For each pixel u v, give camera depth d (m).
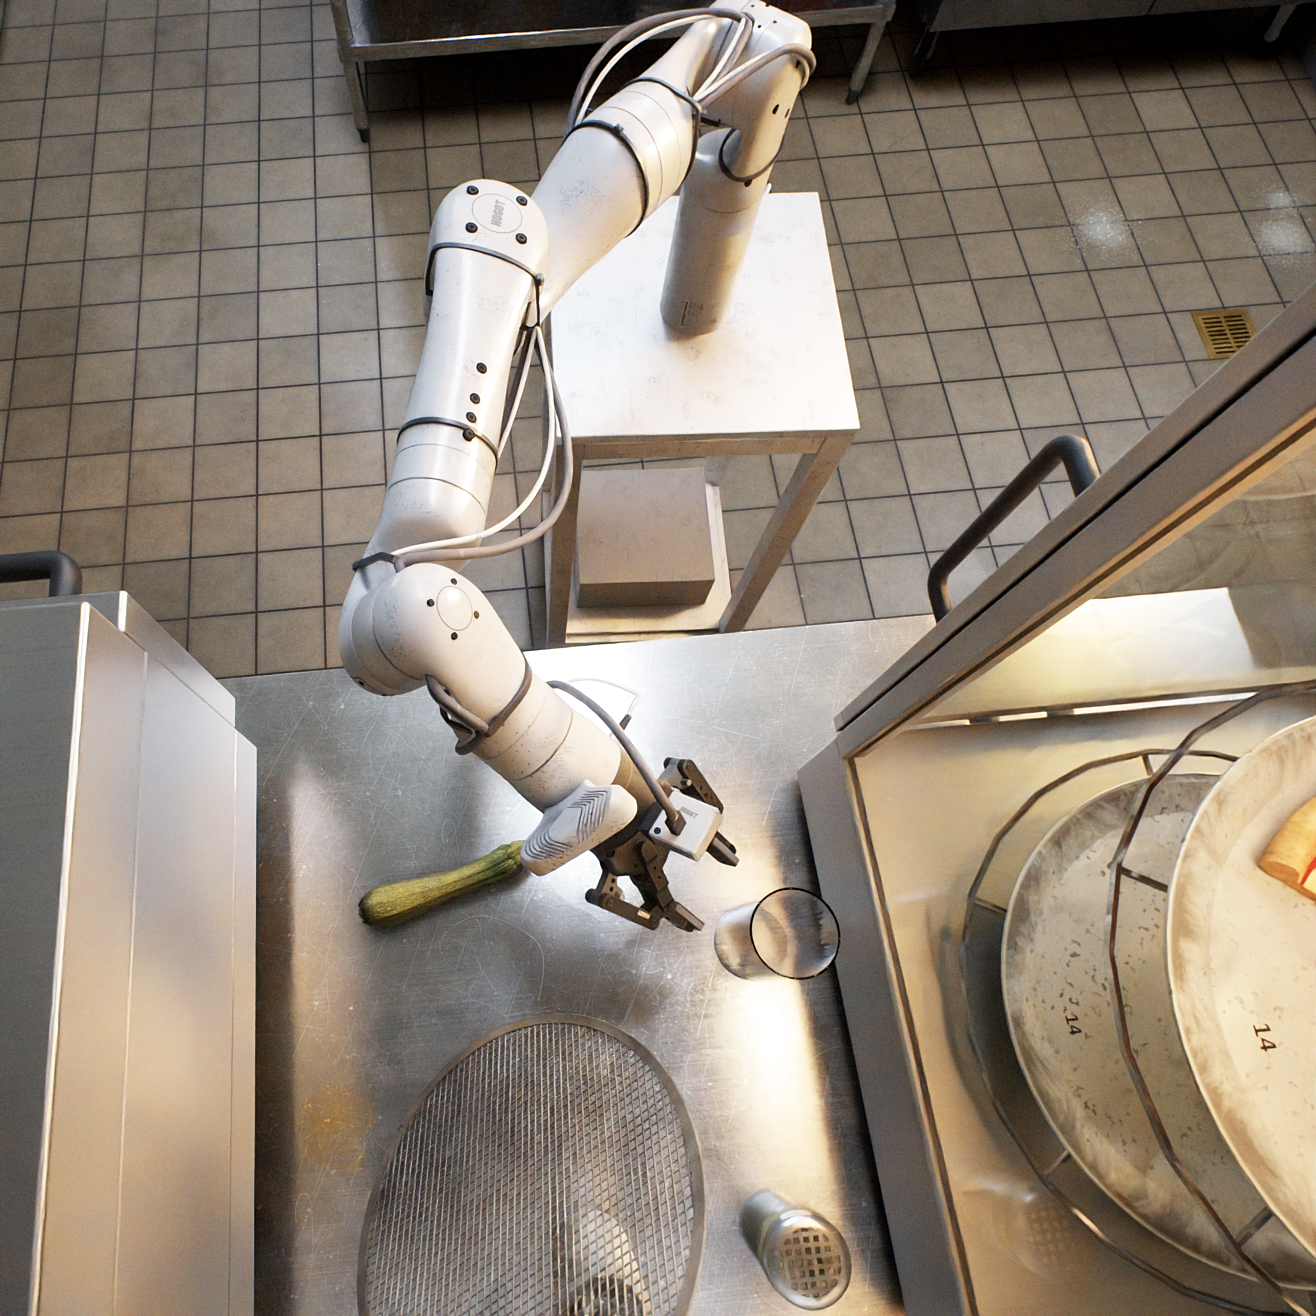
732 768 0.806
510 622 1.833
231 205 2.213
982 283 2.112
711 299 0.984
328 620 1.839
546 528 0.563
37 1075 0.391
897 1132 0.636
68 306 2.114
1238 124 2.272
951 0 2.043
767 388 1.012
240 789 0.698
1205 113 2.286
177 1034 0.531
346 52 2.045
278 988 0.747
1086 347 2.048
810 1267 0.601
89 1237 0.409
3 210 2.215
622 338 1.037
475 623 0.484
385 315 2.097
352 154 2.266
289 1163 0.704
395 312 2.099
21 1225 0.372
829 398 1.007
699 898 0.769
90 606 0.470
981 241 2.154
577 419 1.000
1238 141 2.253
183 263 2.154
